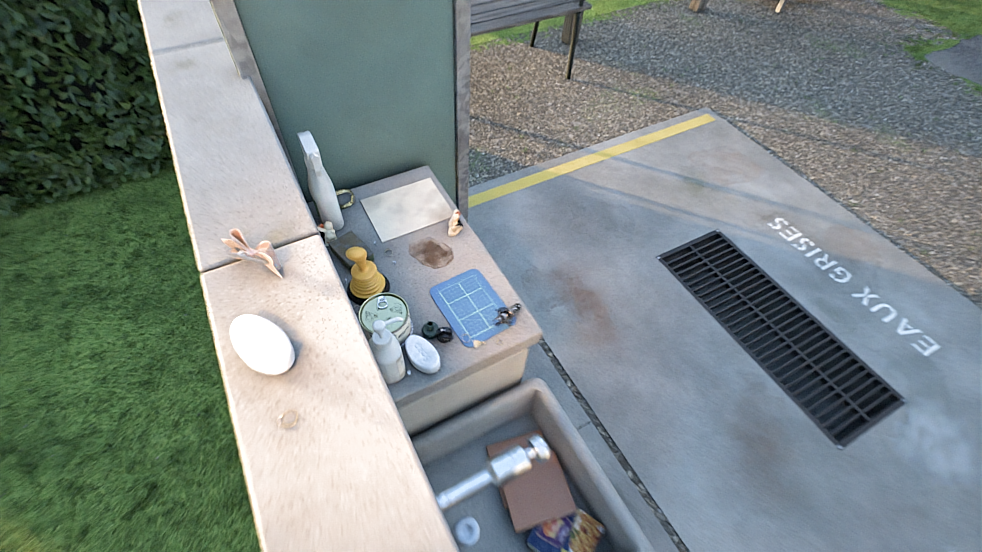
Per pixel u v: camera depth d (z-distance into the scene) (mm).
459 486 710
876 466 1705
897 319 2091
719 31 3663
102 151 2314
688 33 3629
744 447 1732
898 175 2691
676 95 3113
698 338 2003
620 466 1679
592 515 1155
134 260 2169
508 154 2700
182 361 1876
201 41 1080
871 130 2943
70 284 2080
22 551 1476
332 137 1208
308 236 745
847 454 1728
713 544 1540
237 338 595
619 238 2332
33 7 1861
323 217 1182
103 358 1874
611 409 1804
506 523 1143
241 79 992
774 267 2250
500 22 2683
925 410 1839
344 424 563
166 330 1957
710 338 2005
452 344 1040
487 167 2628
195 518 1545
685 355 1953
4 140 2156
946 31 3775
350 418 567
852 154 2793
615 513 1033
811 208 2500
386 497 516
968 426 1805
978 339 2041
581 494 1172
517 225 2364
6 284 2070
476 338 1047
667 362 1931
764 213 2467
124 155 2398
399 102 1227
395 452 545
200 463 1648
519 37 3514
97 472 1621
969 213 2520
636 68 3301
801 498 1632
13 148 2170
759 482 1660
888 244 2361
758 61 3407
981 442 1769
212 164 831
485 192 2499
